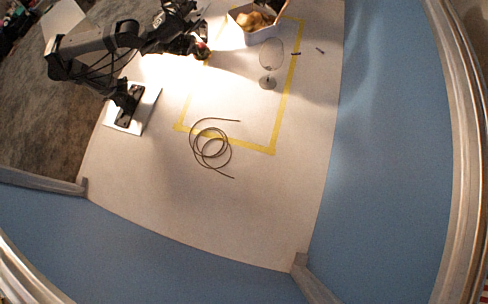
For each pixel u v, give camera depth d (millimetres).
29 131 1559
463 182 137
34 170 1457
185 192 723
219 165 746
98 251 331
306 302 408
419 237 215
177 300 284
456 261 118
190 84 823
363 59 596
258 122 784
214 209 711
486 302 197
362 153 489
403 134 323
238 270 562
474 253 97
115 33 420
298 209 712
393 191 316
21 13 1703
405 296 191
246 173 740
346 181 546
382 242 299
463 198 133
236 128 779
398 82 364
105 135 772
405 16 334
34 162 1476
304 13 934
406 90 331
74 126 1564
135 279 297
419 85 287
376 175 393
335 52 872
